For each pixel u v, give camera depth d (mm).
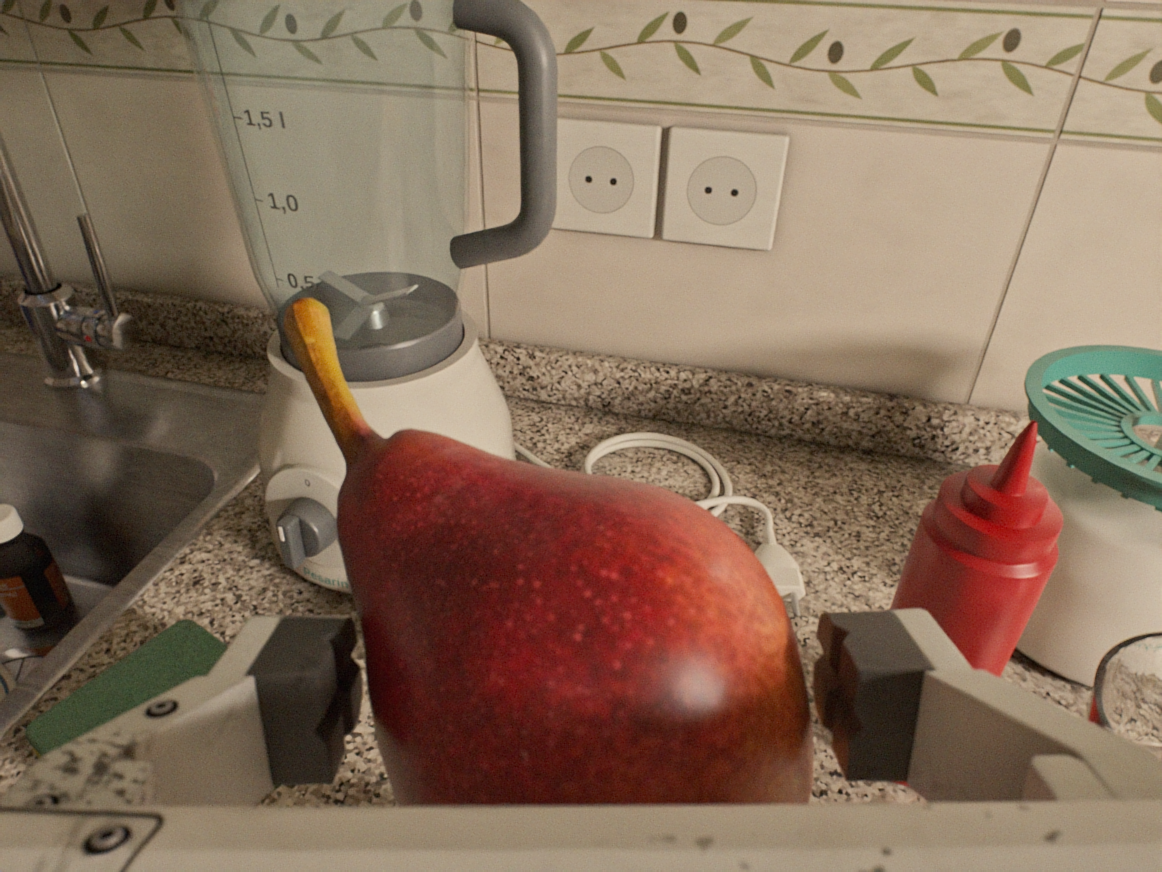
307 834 66
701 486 614
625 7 536
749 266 613
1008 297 575
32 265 664
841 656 108
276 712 104
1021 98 506
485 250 422
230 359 770
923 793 104
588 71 565
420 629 104
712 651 98
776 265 607
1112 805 68
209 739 97
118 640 482
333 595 515
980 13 487
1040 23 482
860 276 595
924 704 101
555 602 98
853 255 588
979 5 485
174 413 686
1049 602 444
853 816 67
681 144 567
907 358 620
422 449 121
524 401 713
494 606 100
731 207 582
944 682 97
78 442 665
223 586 520
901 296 595
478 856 63
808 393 639
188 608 504
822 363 641
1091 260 547
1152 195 516
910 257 578
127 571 734
